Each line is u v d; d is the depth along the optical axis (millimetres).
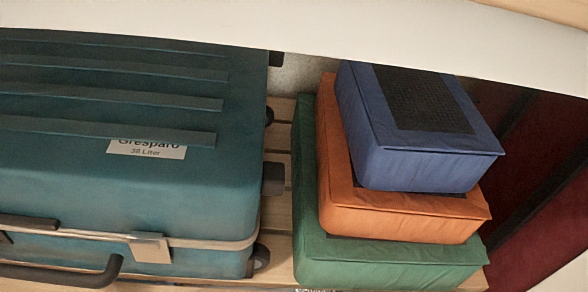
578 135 440
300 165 521
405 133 373
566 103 464
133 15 114
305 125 579
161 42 463
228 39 122
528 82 136
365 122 393
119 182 303
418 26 119
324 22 118
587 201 417
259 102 407
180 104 381
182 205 325
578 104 442
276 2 112
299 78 775
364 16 116
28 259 415
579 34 119
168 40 473
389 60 129
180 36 120
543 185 484
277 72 762
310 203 469
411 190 412
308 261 426
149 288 447
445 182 405
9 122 325
